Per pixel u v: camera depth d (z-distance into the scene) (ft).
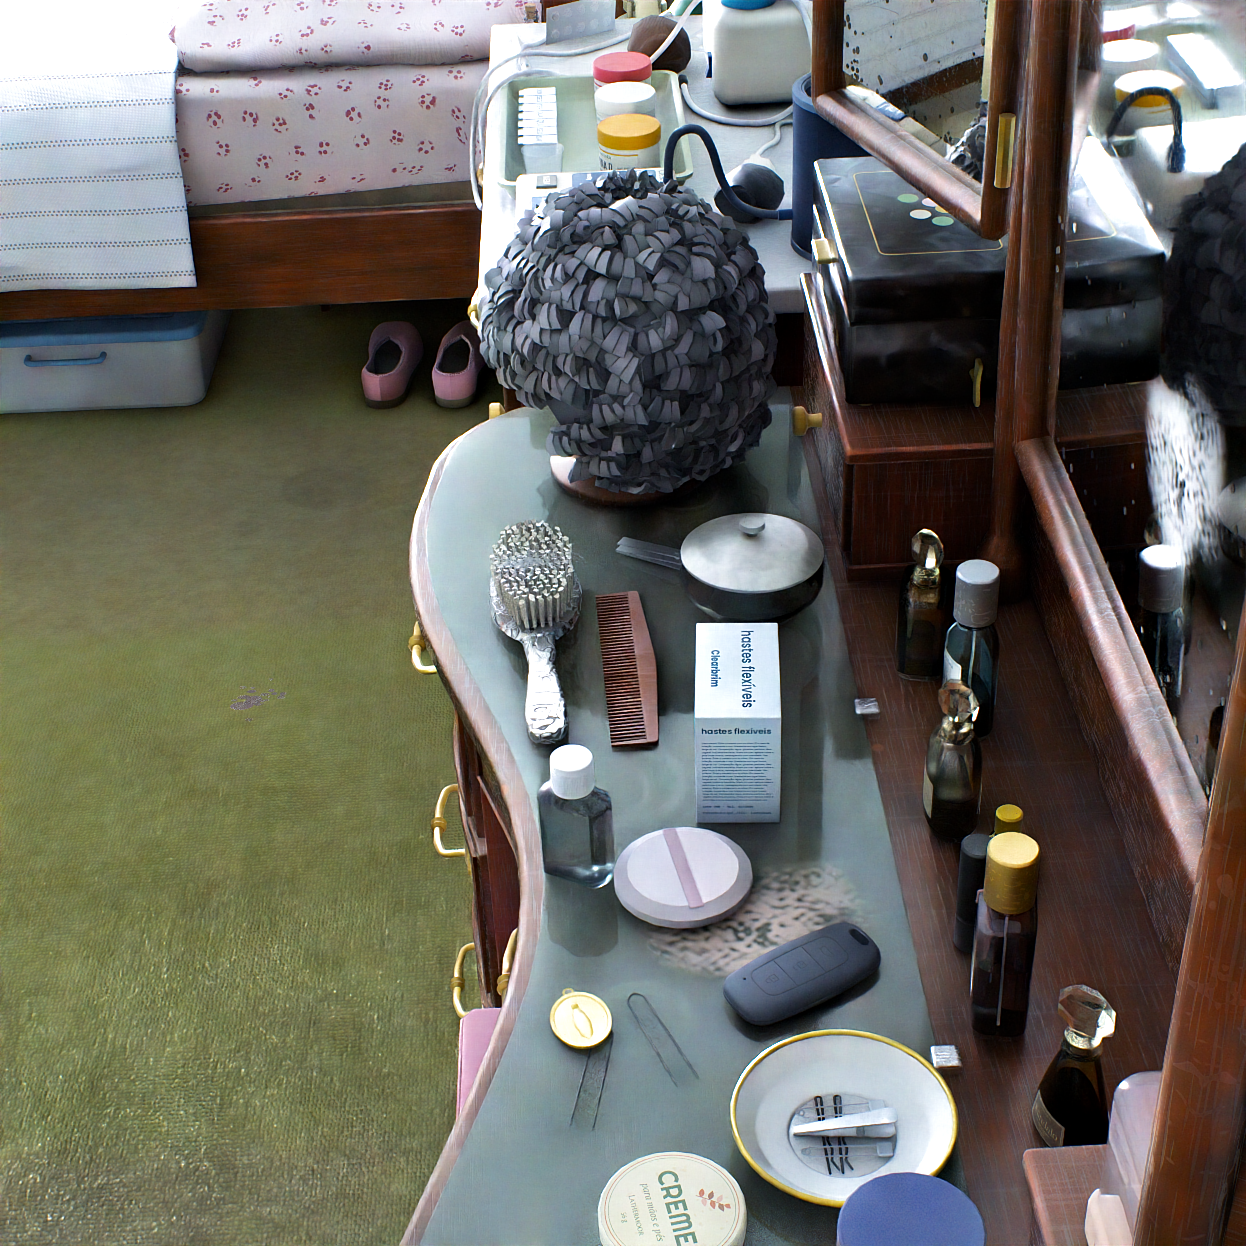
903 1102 3.289
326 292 10.044
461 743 4.793
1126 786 3.789
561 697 4.207
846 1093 3.323
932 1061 3.384
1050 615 4.360
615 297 4.513
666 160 5.370
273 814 7.861
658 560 4.673
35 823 7.870
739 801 3.876
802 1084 3.329
